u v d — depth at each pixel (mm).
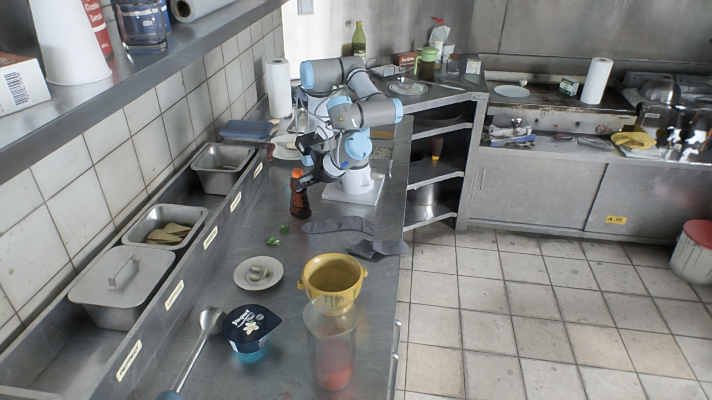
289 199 1431
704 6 2557
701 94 2584
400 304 2262
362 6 2396
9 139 494
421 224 2651
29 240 841
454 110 2491
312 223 1320
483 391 1860
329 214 1364
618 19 2658
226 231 1195
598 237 2695
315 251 1217
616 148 2473
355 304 1056
